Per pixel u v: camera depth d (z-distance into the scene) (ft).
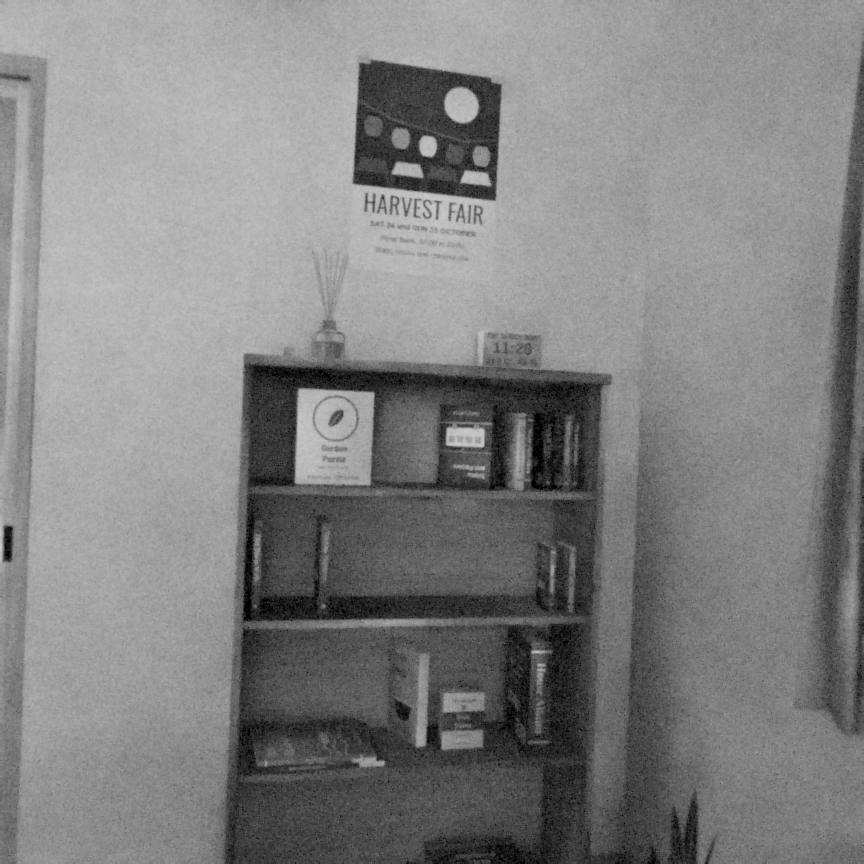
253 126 6.296
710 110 6.091
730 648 5.580
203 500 6.238
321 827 6.403
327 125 6.421
